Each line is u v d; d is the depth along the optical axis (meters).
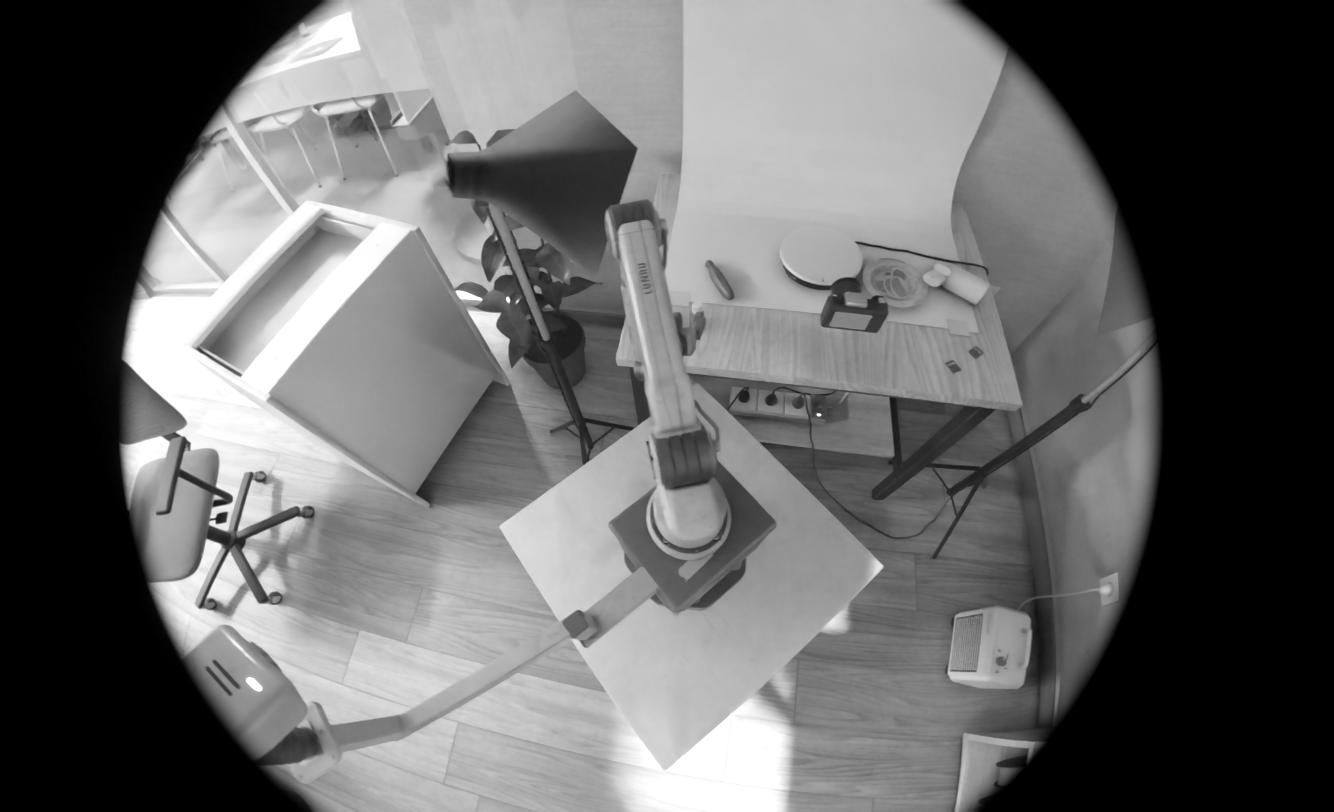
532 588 1.508
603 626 0.615
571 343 1.709
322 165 2.938
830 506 1.572
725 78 1.045
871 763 1.191
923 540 1.489
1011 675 1.057
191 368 2.116
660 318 0.539
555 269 1.297
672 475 0.546
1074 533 1.248
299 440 1.849
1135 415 1.041
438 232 2.425
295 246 1.327
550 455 1.738
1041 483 1.450
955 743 1.185
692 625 0.801
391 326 1.240
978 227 1.269
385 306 1.195
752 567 0.841
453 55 1.094
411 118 1.535
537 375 1.920
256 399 1.092
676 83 1.093
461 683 0.512
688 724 0.725
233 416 1.940
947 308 1.023
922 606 1.389
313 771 0.335
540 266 1.399
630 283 0.543
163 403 1.140
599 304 1.927
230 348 1.164
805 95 1.043
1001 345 0.968
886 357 0.972
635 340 0.695
